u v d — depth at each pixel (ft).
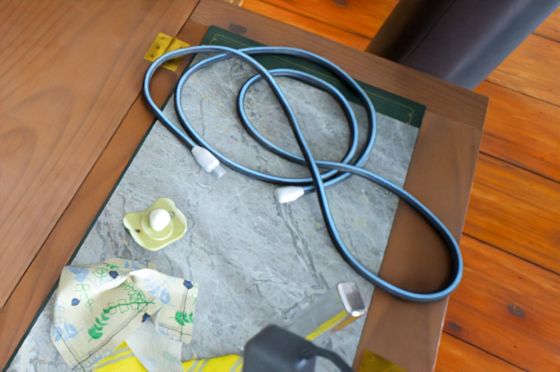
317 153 1.835
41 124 1.922
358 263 1.599
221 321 1.538
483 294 4.190
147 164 1.817
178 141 1.865
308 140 1.863
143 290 1.530
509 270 4.291
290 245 1.659
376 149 1.842
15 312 1.568
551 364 3.915
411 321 1.548
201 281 1.601
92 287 1.516
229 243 1.664
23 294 1.596
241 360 1.475
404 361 1.490
